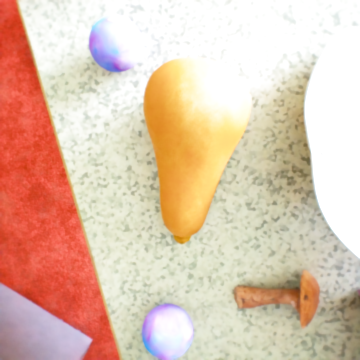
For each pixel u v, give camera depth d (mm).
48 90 265
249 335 262
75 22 260
